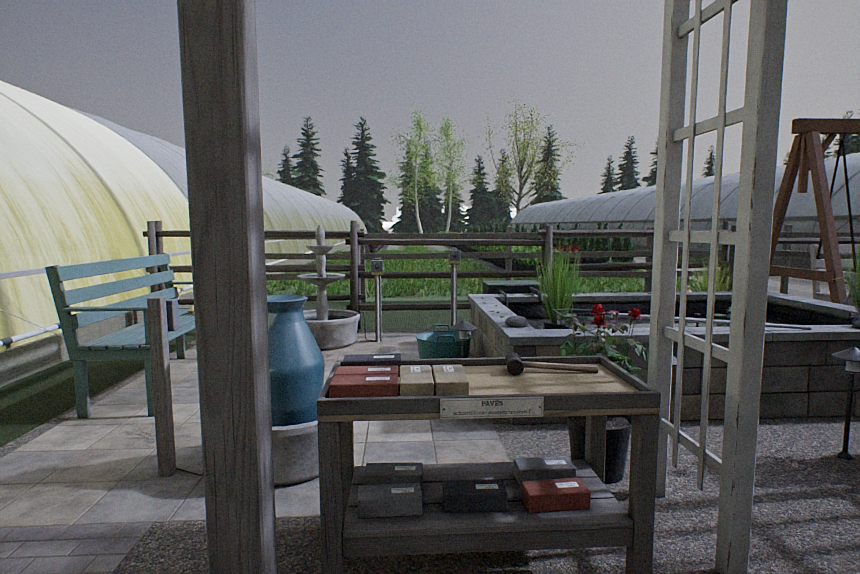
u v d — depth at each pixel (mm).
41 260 4397
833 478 2387
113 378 3998
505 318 3520
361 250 7880
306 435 2289
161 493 2266
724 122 1720
